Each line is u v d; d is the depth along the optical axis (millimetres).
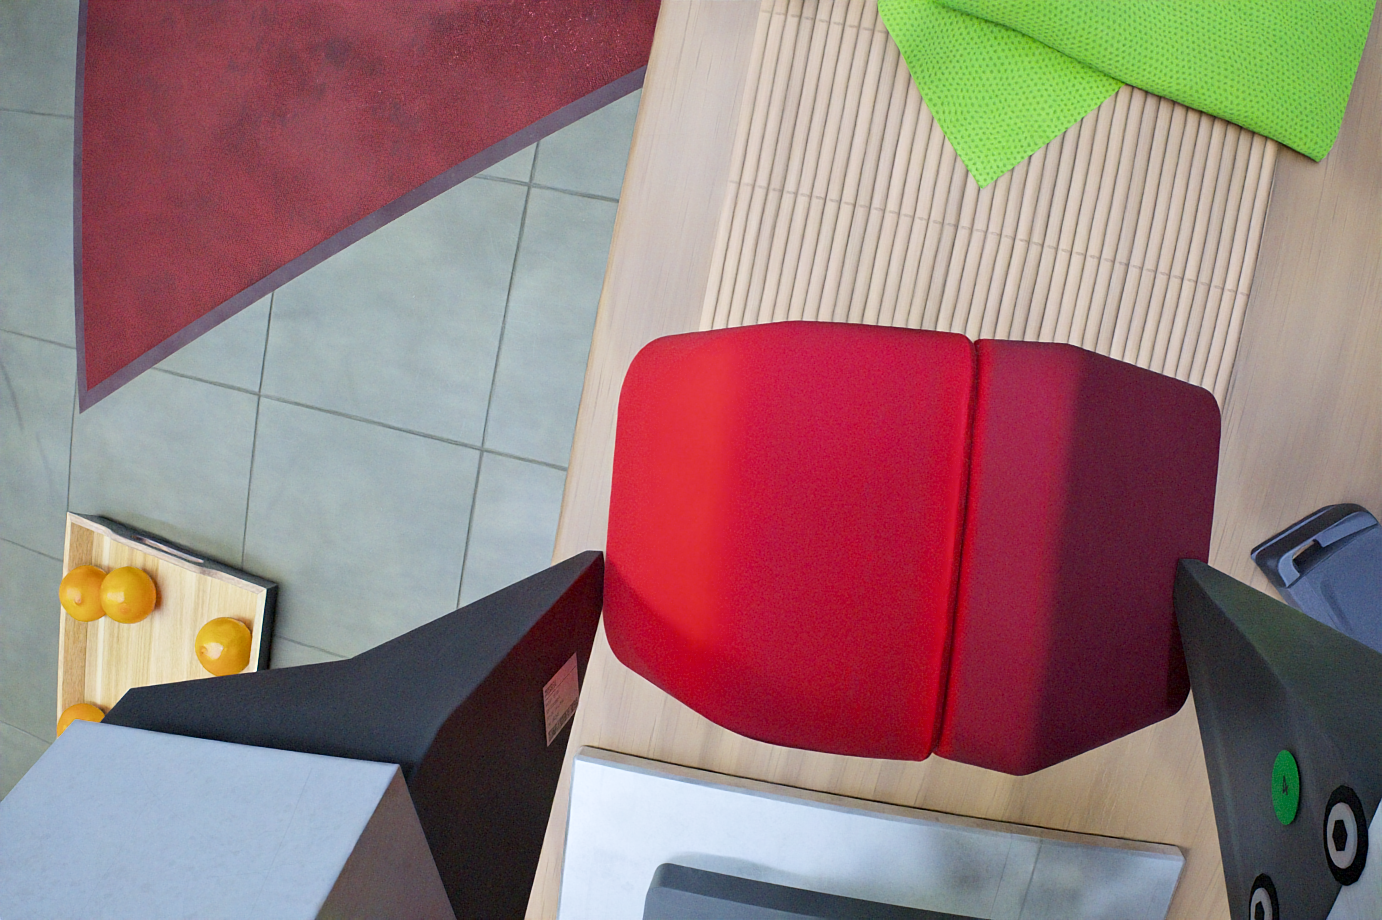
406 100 1183
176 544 1343
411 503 1275
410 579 1293
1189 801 304
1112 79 268
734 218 292
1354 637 274
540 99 1159
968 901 310
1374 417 276
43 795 77
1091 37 251
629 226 300
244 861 71
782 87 284
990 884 308
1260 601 109
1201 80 252
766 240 292
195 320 1276
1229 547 289
